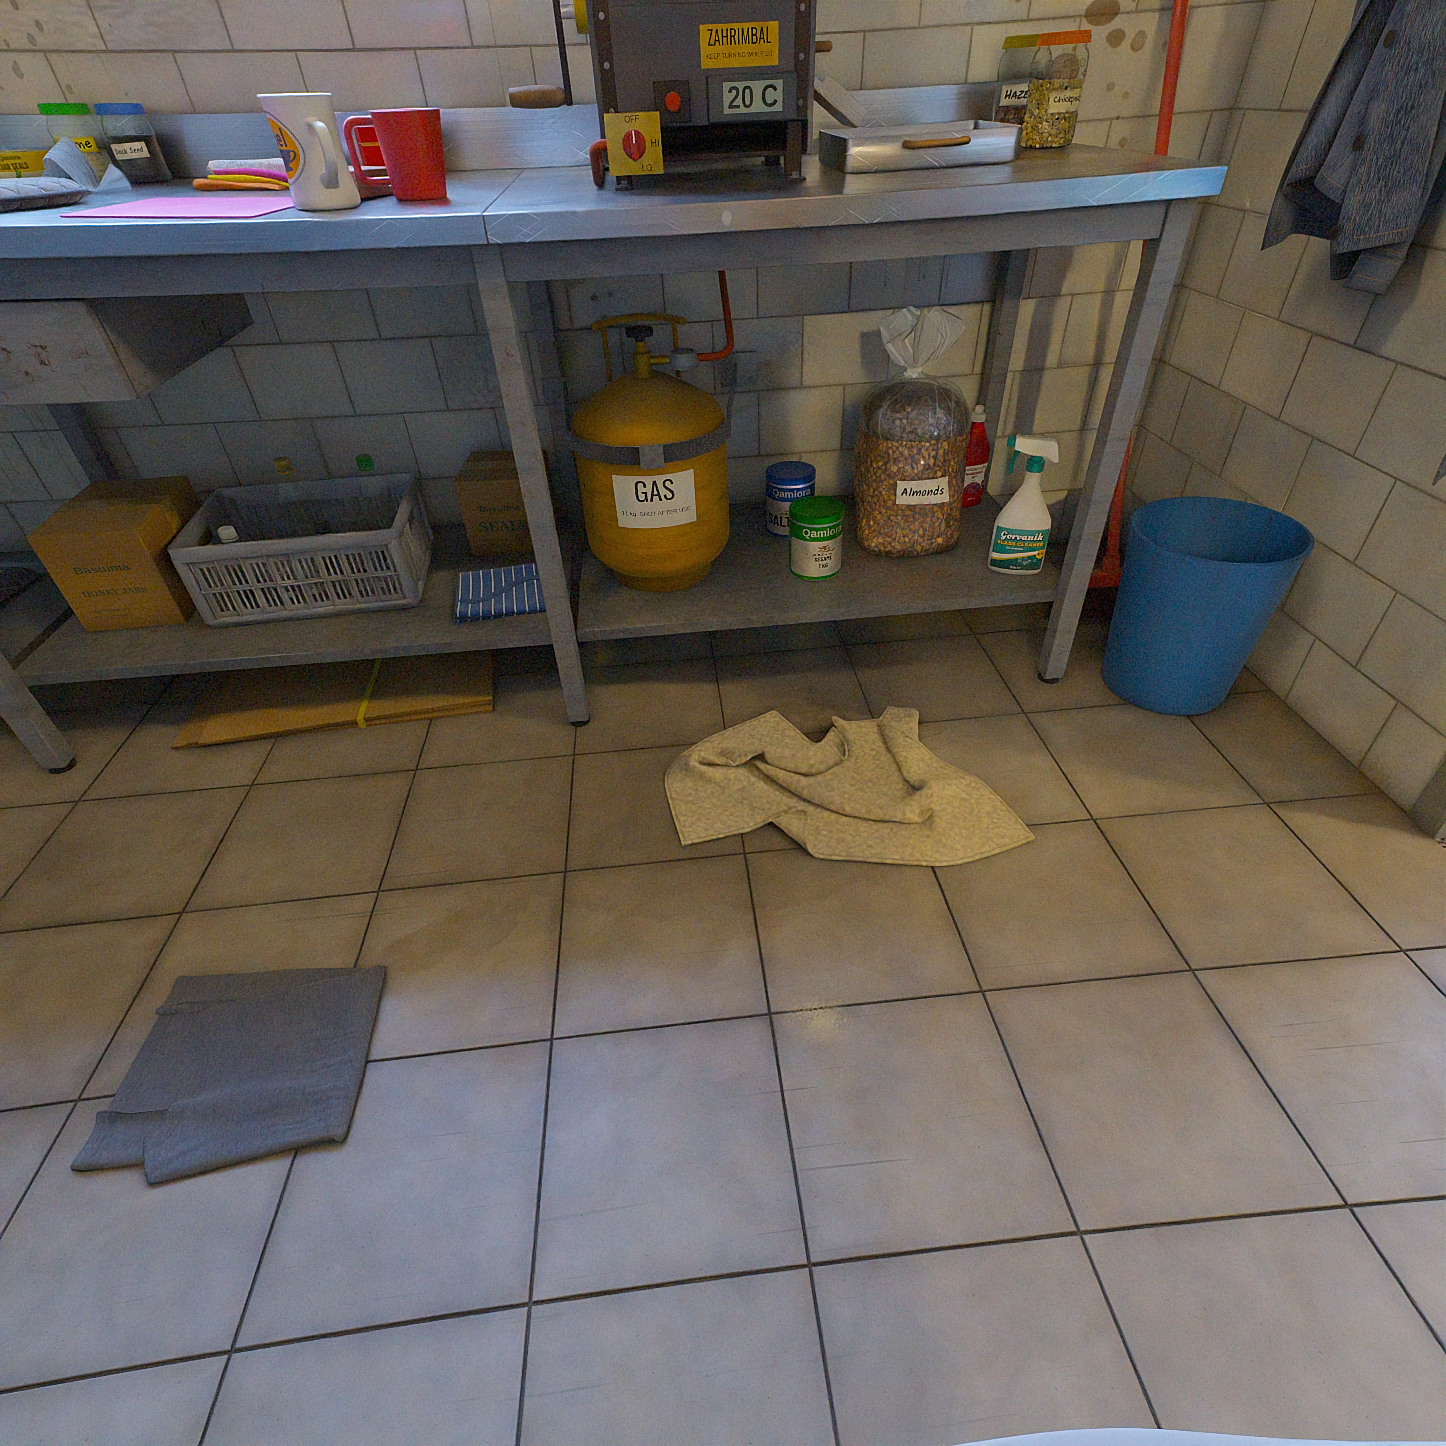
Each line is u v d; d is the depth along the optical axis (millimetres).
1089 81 1591
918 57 1540
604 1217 937
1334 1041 1075
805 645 1853
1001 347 1800
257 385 1766
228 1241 938
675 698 1711
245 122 1493
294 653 1528
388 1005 1162
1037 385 1932
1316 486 1504
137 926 1293
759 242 1159
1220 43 1581
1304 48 1473
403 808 1481
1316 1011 1108
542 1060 1087
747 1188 955
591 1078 1065
